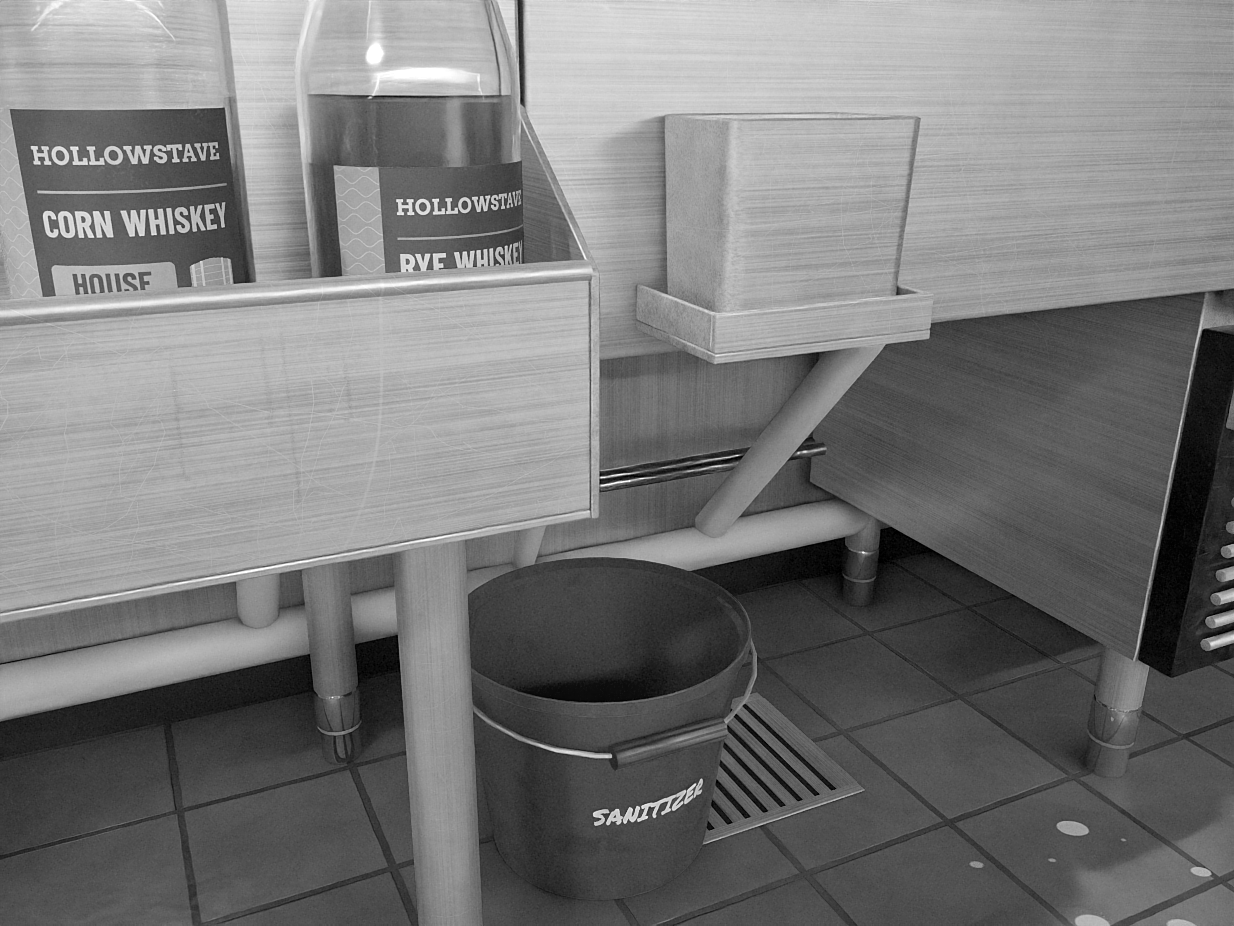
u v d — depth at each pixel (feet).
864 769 3.327
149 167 1.138
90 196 1.125
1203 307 2.650
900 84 1.873
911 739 3.480
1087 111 2.082
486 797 2.913
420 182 1.266
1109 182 2.167
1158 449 2.821
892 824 3.083
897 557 4.797
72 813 3.100
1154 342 2.786
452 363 1.322
